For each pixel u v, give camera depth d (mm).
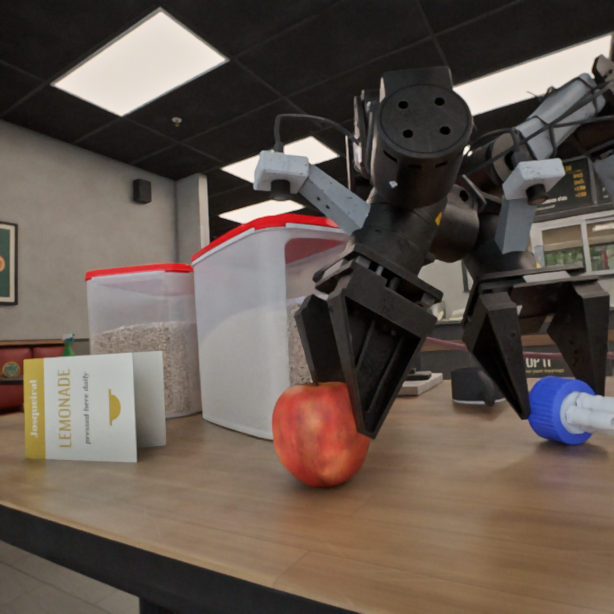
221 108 3494
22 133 3509
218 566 193
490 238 423
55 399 418
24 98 3126
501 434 396
